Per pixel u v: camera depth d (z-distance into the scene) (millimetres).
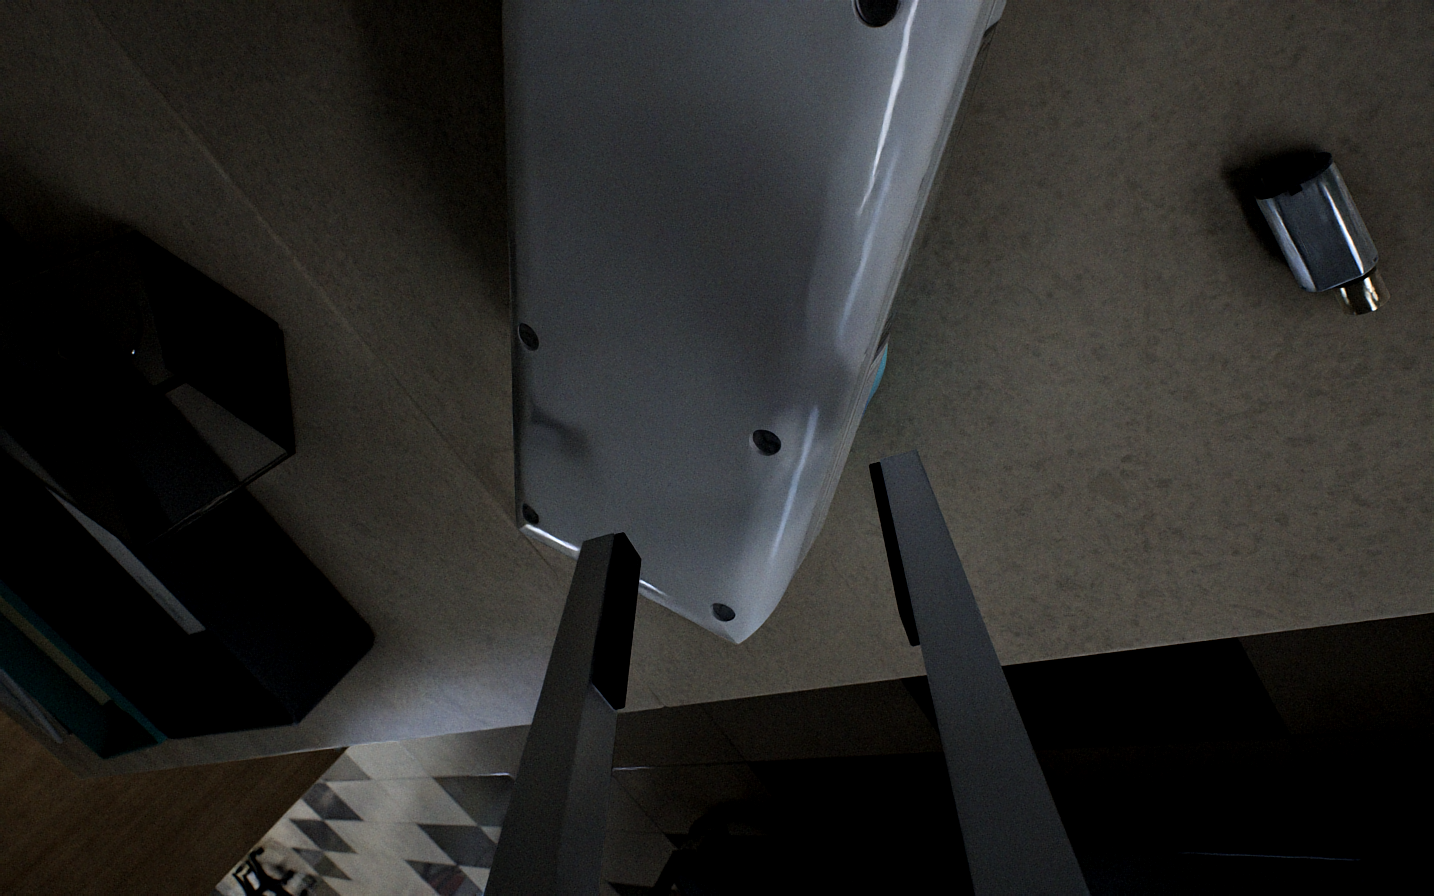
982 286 181
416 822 3791
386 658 463
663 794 2430
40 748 2303
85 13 267
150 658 581
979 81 158
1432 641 1093
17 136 329
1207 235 155
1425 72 128
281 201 276
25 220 366
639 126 115
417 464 331
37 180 341
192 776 2544
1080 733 1492
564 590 334
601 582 136
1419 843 1137
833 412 136
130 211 322
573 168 124
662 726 2197
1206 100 143
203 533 398
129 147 298
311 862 5474
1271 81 138
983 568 226
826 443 141
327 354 315
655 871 2796
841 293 118
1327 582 183
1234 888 1537
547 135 123
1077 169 159
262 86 249
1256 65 137
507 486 310
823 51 98
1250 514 182
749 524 151
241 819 2609
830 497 175
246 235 296
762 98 105
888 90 98
